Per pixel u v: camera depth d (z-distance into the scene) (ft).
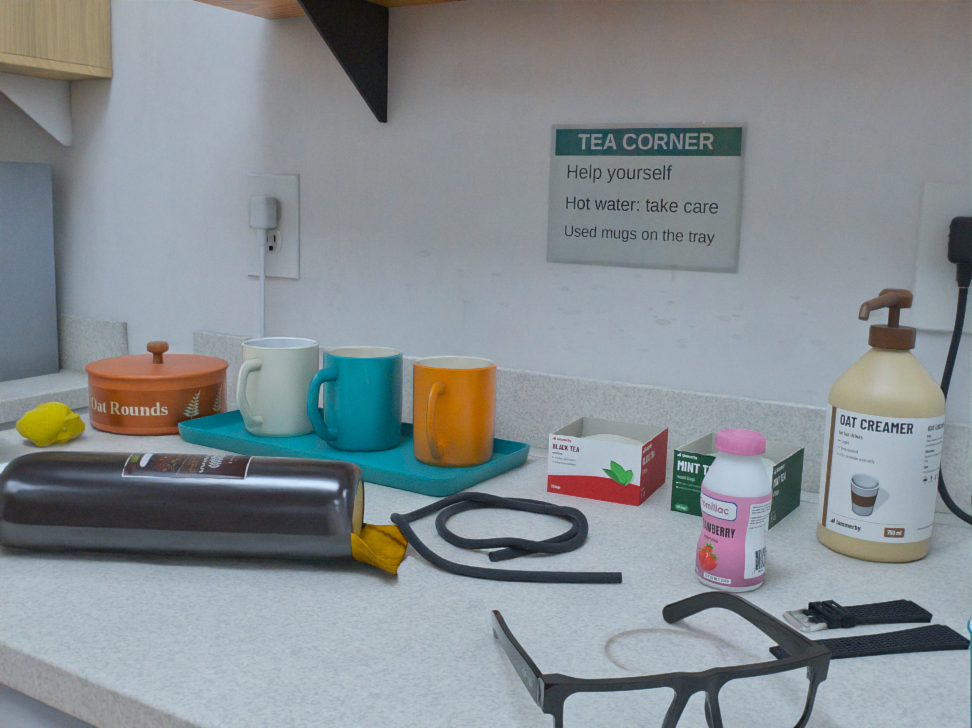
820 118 2.775
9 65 3.821
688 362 3.070
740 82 2.875
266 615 1.923
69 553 2.218
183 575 2.113
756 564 2.093
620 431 2.989
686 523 2.568
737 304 2.967
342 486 2.128
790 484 2.647
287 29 3.694
